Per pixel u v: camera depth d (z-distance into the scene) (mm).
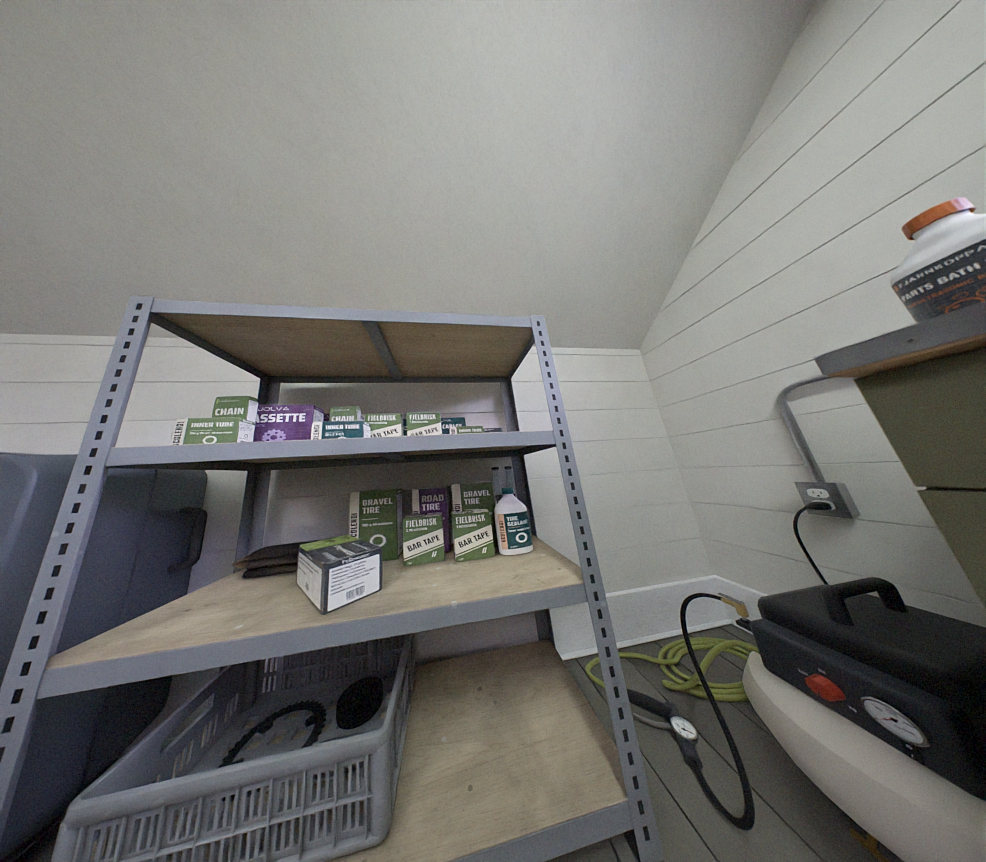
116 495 471
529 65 565
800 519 655
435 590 438
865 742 345
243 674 538
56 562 328
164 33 476
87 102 512
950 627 380
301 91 542
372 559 453
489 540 599
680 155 708
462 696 537
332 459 745
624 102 624
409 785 388
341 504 758
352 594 415
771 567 723
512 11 516
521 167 675
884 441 521
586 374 1046
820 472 602
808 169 595
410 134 606
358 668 589
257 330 552
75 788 391
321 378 810
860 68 515
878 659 354
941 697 310
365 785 336
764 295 692
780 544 699
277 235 691
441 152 634
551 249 815
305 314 489
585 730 452
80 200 596
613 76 594
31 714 308
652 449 992
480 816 348
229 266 719
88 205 603
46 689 296
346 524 744
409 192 674
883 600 437
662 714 528
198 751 437
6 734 280
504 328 609
